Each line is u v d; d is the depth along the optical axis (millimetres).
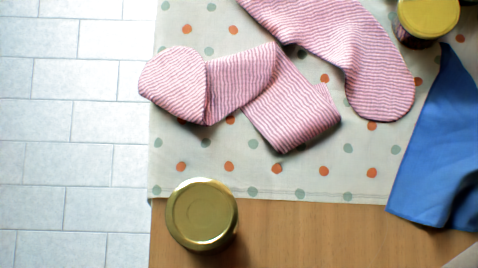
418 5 761
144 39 1619
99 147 1562
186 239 645
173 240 766
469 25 823
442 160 780
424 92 805
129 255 1510
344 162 786
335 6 820
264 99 794
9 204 1532
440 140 788
